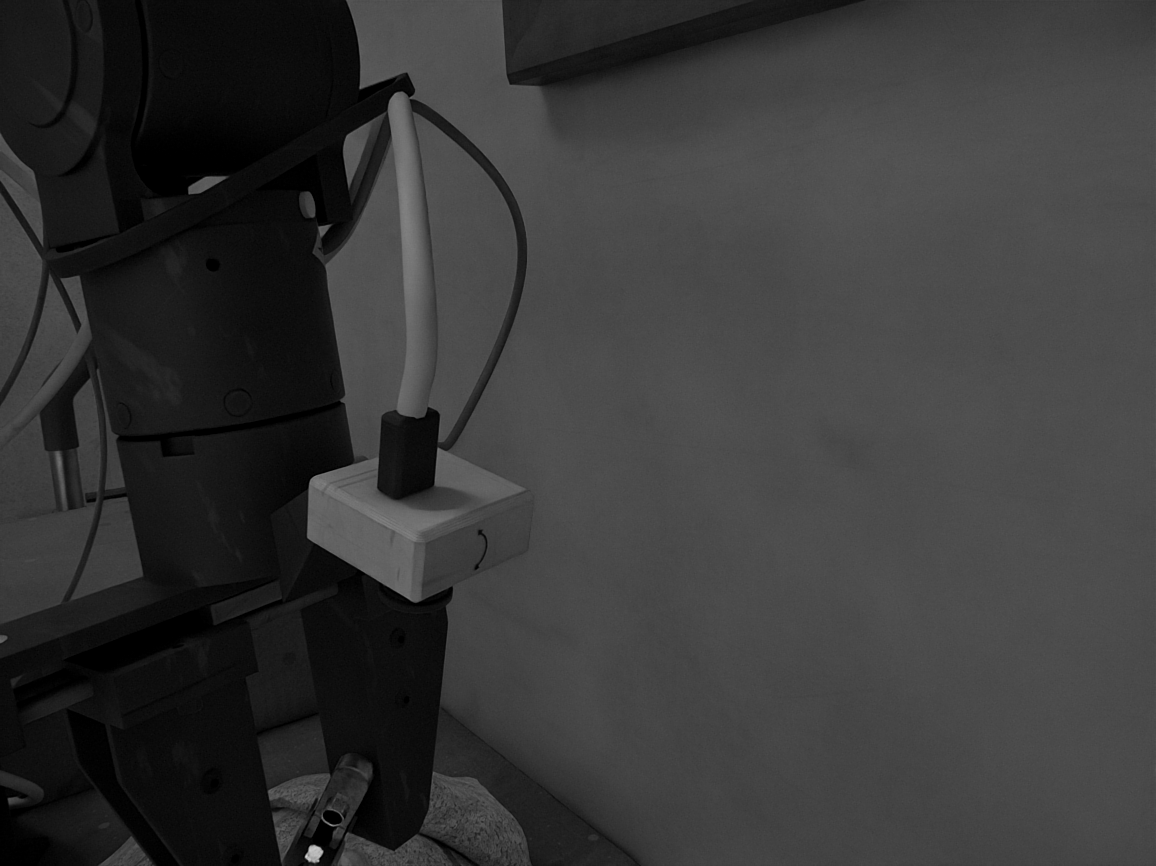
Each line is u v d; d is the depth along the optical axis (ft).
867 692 1.215
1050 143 0.930
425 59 1.904
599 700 1.724
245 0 0.745
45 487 5.493
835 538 1.222
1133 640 0.934
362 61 2.136
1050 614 1.000
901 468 1.125
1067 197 0.925
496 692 2.046
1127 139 0.874
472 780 1.832
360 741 0.930
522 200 1.694
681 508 1.461
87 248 0.712
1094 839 0.996
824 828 1.312
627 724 1.662
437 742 2.085
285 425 0.776
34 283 5.325
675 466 1.458
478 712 2.131
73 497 3.544
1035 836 1.051
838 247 1.153
